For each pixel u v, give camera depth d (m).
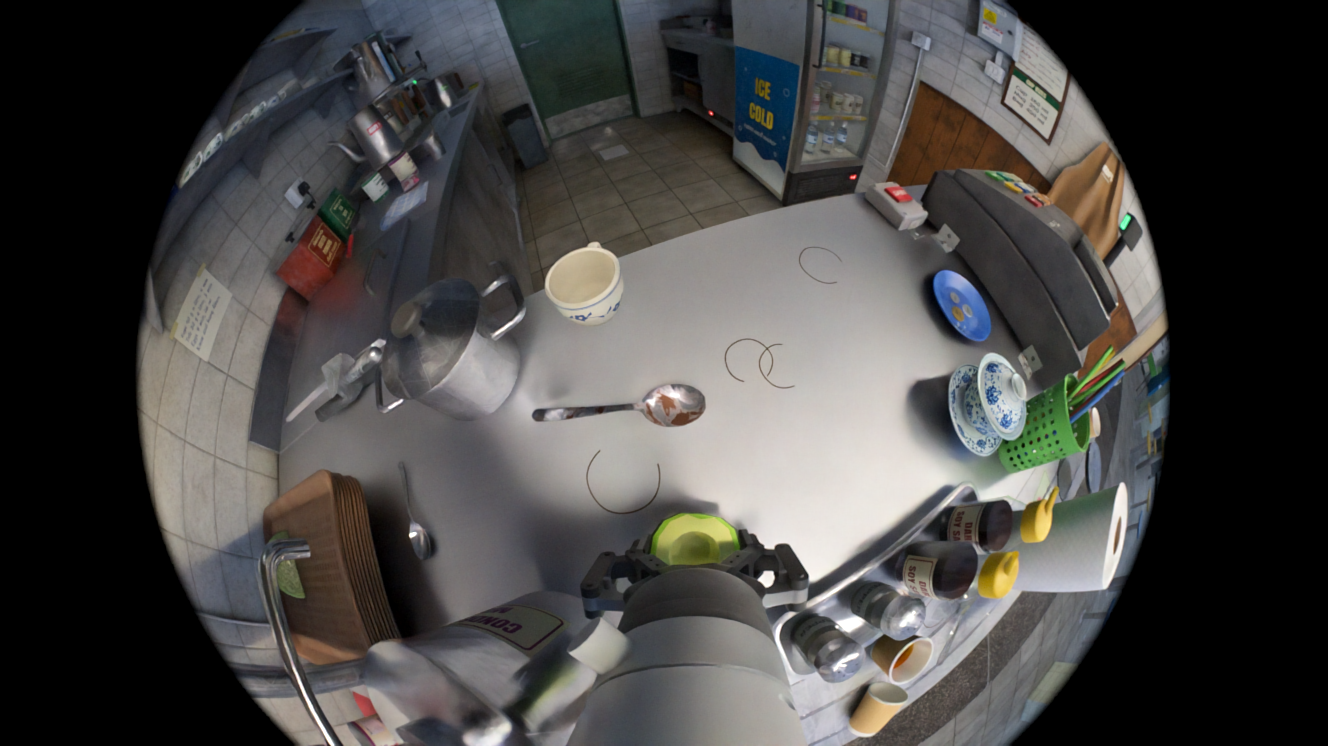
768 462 0.277
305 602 0.181
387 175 0.714
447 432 0.329
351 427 0.353
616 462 0.295
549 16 1.229
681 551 0.238
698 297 0.356
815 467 0.268
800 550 0.240
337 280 0.513
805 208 0.402
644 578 0.189
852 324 0.320
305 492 0.244
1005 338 0.278
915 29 0.421
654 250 0.394
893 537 0.226
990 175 0.239
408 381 0.238
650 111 2.312
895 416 0.273
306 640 0.147
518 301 0.279
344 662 0.075
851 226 0.381
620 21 1.402
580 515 0.278
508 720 0.068
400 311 0.231
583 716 0.055
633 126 2.282
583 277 0.354
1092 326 0.109
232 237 0.209
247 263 0.292
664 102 2.256
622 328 0.352
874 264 0.350
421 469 0.313
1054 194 0.329
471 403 0.290
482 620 0.148
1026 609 0.460
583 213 1.793
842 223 0.384
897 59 0.680
